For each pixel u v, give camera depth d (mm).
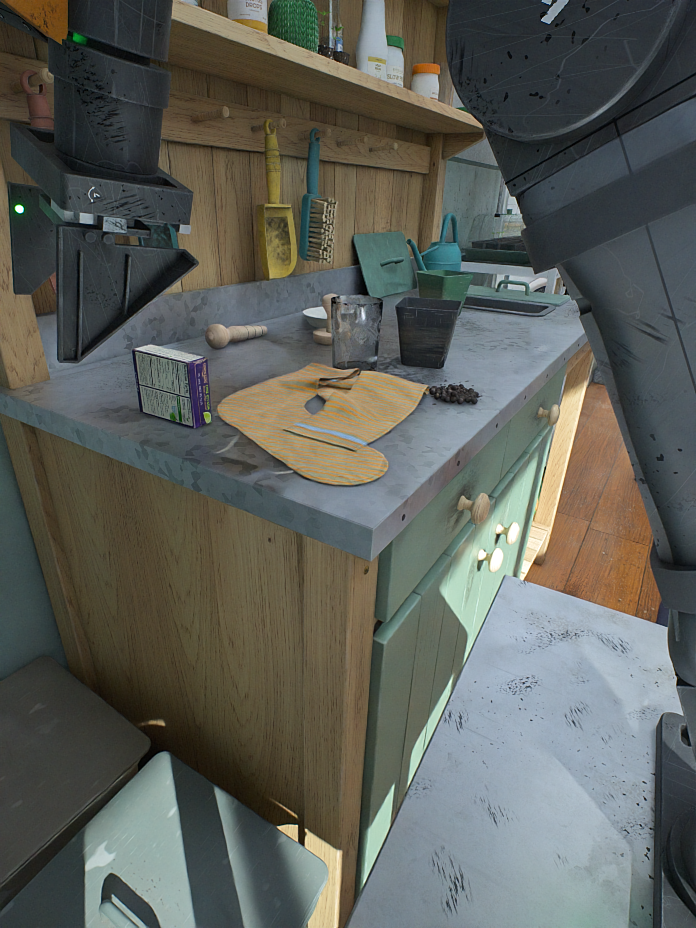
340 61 904
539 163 168
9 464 752
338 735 542
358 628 494
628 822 284
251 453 509
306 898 554
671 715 333
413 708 708
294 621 539
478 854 268
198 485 495
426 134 1449
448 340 757
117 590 731
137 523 637
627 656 389
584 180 161
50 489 730
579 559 1776
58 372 721
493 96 156
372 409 607
